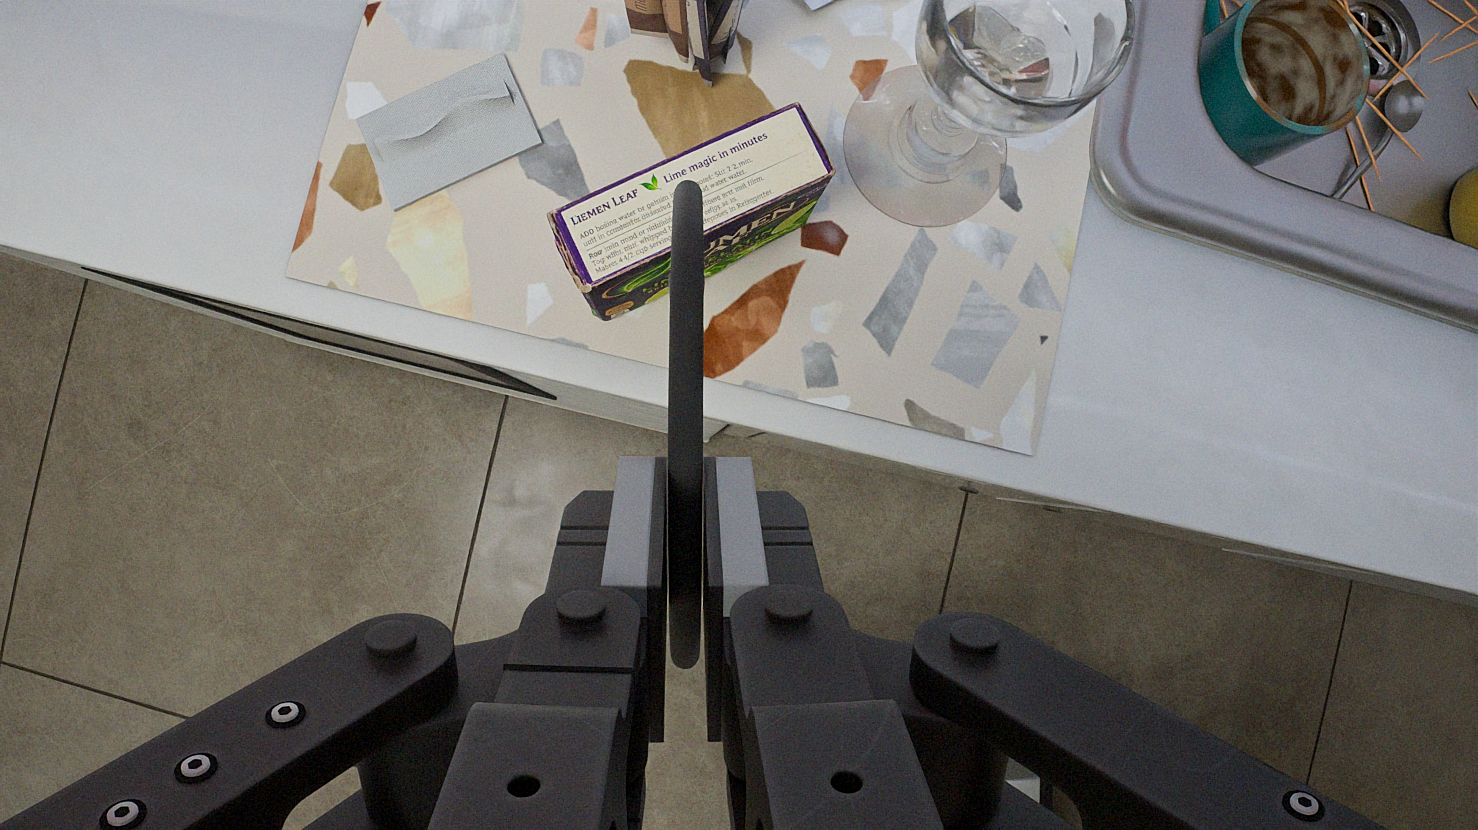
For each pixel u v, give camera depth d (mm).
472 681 96
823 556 1253
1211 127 395
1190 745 83
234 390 1192
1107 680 92
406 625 93
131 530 1168
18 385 1162
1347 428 395
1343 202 401
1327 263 393
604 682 89
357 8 365
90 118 352
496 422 1223
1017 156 386
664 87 374
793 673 92
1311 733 1305
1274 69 539
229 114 358
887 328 377
